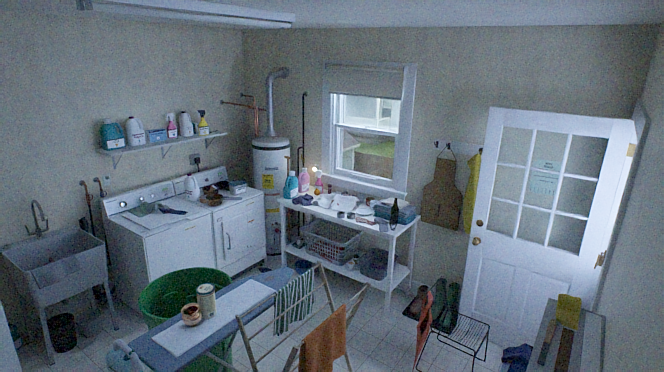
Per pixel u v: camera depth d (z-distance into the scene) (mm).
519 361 2028
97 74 3383
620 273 1387
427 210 3632
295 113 4376
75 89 3269
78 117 3331
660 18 2124
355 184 4118
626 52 2566
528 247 2998
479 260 3259
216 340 2116
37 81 3043
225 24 3716
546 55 2832
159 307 2879
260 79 4558
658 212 972
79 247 3434
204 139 4435
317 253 4093
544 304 3041
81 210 3507
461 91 3250
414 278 4003
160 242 3314
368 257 3984
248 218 4067
